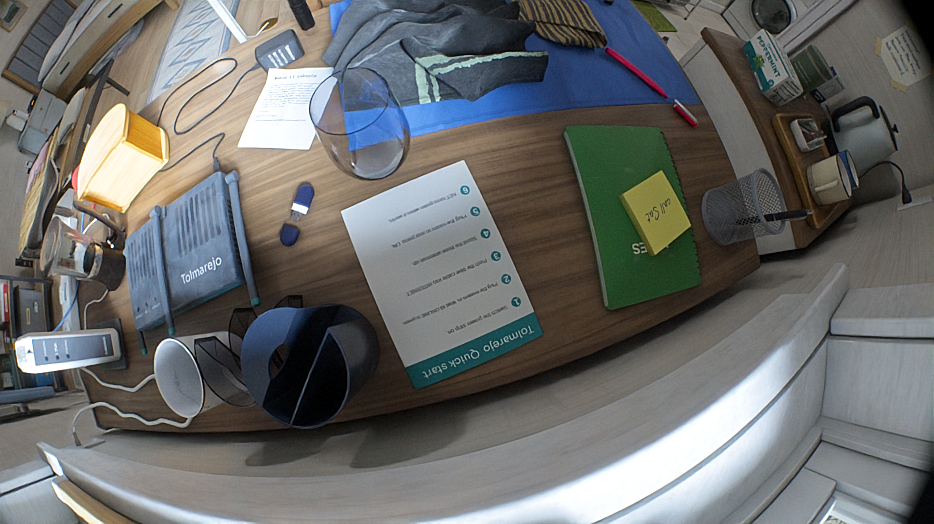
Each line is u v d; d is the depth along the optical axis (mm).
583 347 286
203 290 255
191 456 234
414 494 142
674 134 312
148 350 280
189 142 308
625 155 294
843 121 201
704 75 356
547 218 298
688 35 1203
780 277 260
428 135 306
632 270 282
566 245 296
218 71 320
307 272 292
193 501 97
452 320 286
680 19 1221
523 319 287
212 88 316
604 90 315
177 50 1172
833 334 93
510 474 142
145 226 262
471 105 309
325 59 299
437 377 281
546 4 321
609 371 270
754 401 95
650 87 317
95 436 244
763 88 267
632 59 322
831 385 85
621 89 316
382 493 148
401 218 295
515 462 153
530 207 299
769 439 92
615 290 280
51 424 235
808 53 175
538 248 296
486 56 268
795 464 78
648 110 314
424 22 288
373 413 279
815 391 93
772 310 175
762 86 268
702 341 233
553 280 293
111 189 247
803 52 188
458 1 314
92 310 282
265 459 236
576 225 298
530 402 267
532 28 287
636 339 329
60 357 146
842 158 190
